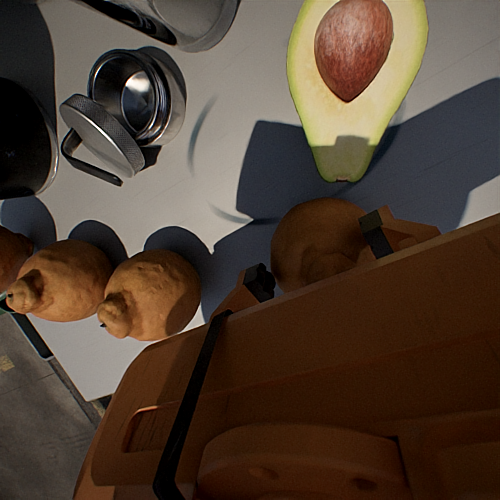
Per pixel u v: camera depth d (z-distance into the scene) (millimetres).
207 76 199
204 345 116
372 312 83
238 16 184
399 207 190
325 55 142
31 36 227
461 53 159
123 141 186
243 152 208
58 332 322
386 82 145
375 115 151
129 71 206
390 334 75
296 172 201
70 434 2034
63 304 219
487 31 154
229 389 95
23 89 235
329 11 138
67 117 193
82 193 257
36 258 221
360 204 196
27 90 238
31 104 232
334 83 147
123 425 114
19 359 1939
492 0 150
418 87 169
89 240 271
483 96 162
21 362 1943
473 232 83
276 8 177
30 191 254
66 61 225
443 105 168
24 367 1950
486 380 58
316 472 56
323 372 81
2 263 237
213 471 65
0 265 236
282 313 107
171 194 233
